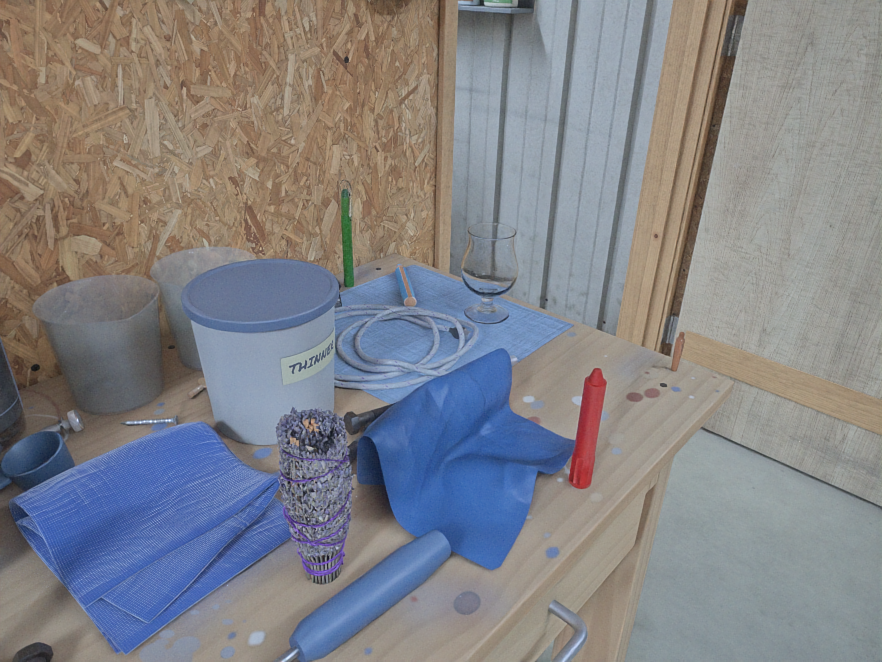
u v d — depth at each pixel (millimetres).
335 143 822
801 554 1525
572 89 1956
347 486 404
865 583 1456
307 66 755
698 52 1605
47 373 650
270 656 393
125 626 400
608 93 1885
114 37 595
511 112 2126
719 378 682
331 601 397
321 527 405
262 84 720
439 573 451
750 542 1554
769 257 1640
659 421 613
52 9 552
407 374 671
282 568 451
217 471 513
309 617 387
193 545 448
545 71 1995
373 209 909
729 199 1660
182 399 624
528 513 503
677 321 1933
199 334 528
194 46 651
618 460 561
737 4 1591
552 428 599
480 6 1978
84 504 453
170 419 587
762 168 1582
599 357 714
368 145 863
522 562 461
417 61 879
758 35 1494
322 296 545
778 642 1319
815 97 1459
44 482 463
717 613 1376
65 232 619
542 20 1945
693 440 1894
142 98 631
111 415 599
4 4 527
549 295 2274
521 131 2125
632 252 1922
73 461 523
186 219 706
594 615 835
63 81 576
